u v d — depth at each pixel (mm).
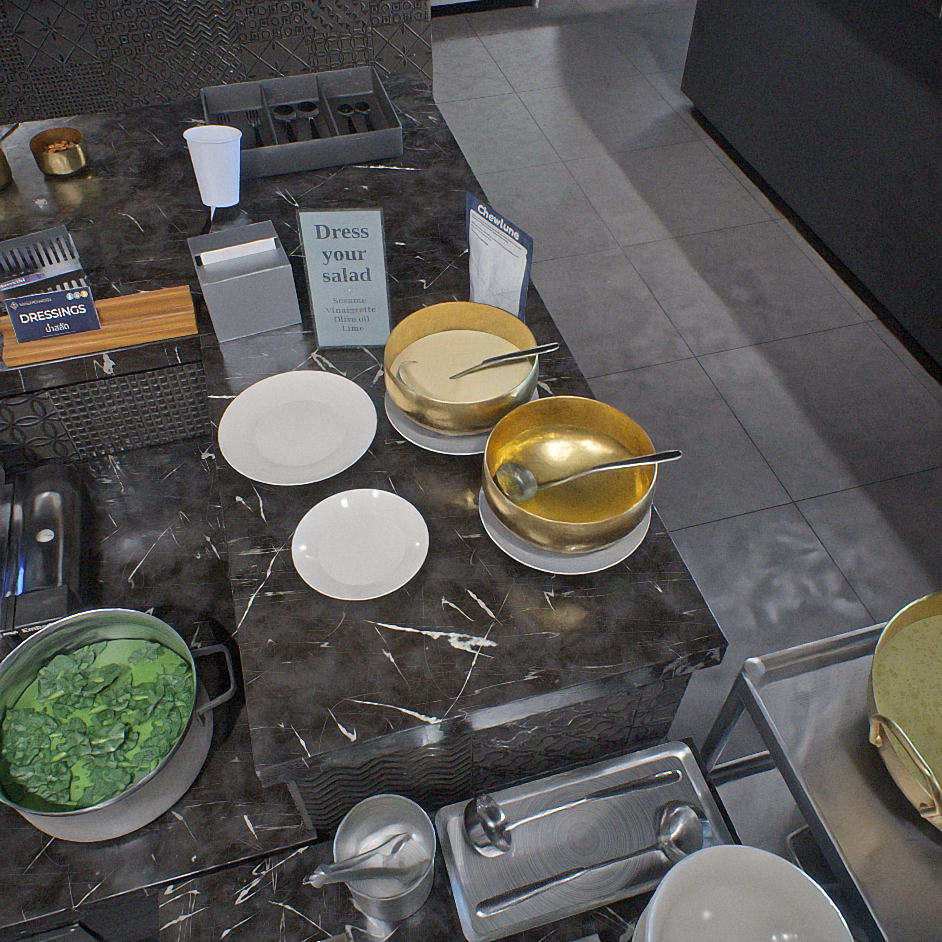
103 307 1221
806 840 1190
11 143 1592
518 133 3582
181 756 982
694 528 2257
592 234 3114
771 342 2728
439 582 965
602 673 891
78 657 1088
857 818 932
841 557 2195
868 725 1000
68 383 1239
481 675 891
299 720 860
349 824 919
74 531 1208
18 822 1014
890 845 914
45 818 930
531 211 3211
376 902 873
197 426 1392
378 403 1148
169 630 1053
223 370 1192
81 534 1234
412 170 1524
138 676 1068
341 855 911
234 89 1627
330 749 841
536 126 3619
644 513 932
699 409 2539
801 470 2384
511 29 4233
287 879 971
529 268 1099
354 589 947
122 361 1236
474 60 4018
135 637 1110
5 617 1099
